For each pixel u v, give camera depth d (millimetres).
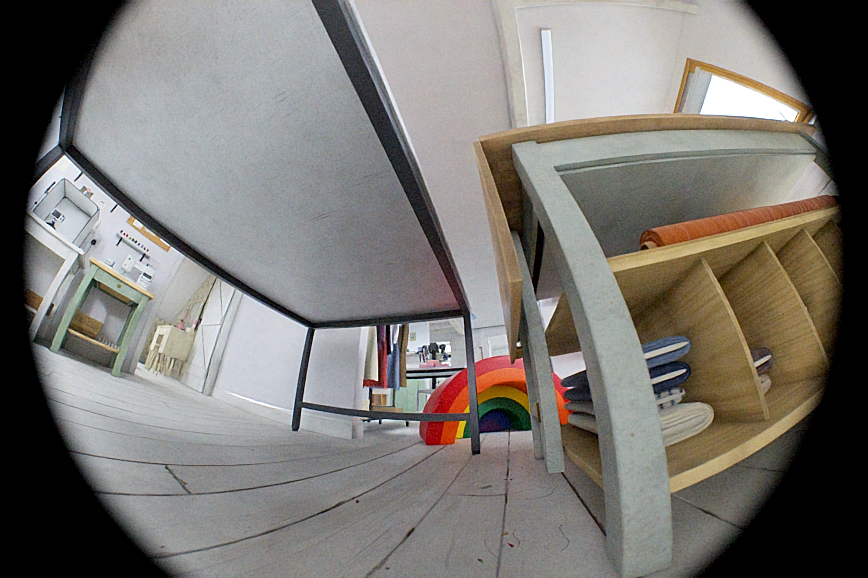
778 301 188
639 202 550
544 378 556
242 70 313
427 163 2053
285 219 721
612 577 91
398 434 1609
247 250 859
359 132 490
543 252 774
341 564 166
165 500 140
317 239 821
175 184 516
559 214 396
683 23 656
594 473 243
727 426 168
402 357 2371
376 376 1770
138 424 344
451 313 1392
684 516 127
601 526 203
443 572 168
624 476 160
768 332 209
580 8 854
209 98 339
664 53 917
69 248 498
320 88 388
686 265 303
